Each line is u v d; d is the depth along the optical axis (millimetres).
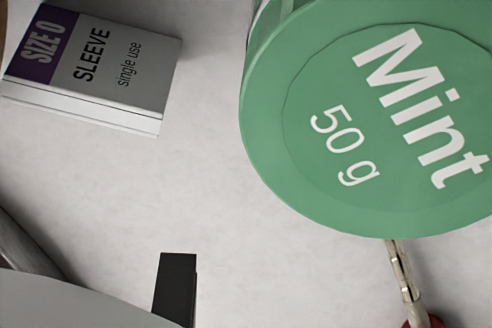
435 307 246
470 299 243
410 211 170
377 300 246
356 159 163
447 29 146
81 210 235
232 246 238
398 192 167
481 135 158
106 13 199
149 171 225
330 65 152
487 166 162
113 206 233
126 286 251
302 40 149
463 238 230
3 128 221
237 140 217
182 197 229
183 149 220
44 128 220
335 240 234
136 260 244
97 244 242
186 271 101
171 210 232
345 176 166
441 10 144
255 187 225
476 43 147
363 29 147
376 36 148
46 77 179
